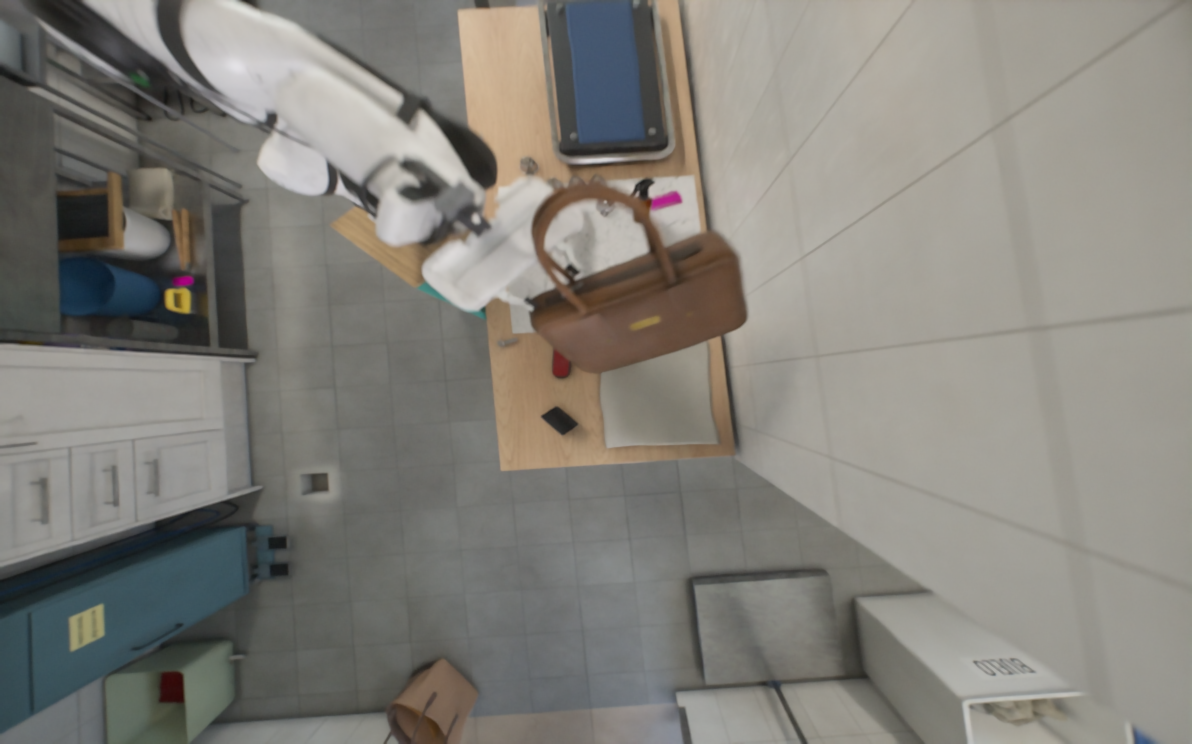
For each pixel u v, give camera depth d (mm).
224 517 1578
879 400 366
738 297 423
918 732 1341
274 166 633
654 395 835
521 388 837
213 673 1552
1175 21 158
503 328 844
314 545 1672
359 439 1698
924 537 328
